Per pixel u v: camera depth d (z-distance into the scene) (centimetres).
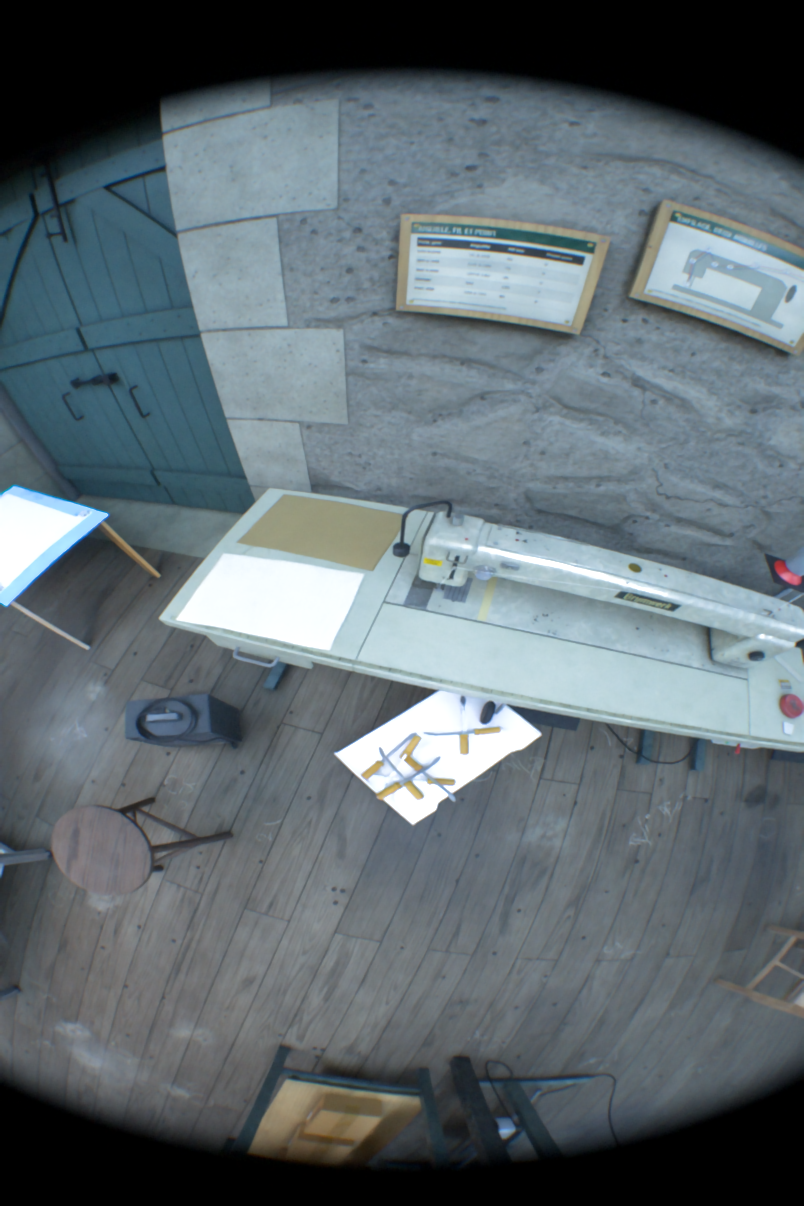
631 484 89.4
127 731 111.5
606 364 60.5
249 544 97.9
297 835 121.4
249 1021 71.6
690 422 66.6
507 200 30.2
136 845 75.9
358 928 101.6
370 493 119.1
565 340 58.0
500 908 106.9
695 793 130.3
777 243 19.7
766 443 63.0
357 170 26.4
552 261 39.8
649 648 84.8
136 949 86.0
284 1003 79.2
